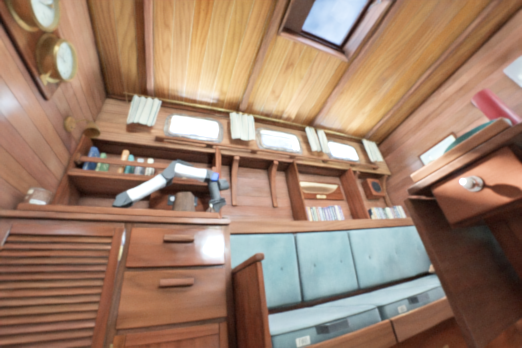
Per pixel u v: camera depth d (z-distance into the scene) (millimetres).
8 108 651
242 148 1672
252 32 1340
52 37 777
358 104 2006
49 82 821
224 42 1367
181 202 1037
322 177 2144
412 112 2184
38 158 833
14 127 687
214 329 711
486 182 402
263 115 1959
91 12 1079
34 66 722
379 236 1629
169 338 648
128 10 1111
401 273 1550
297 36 1448
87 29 1084
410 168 2168
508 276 550
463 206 439
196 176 1225
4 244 609
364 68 1679
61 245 673
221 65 1498
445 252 495
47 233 669
